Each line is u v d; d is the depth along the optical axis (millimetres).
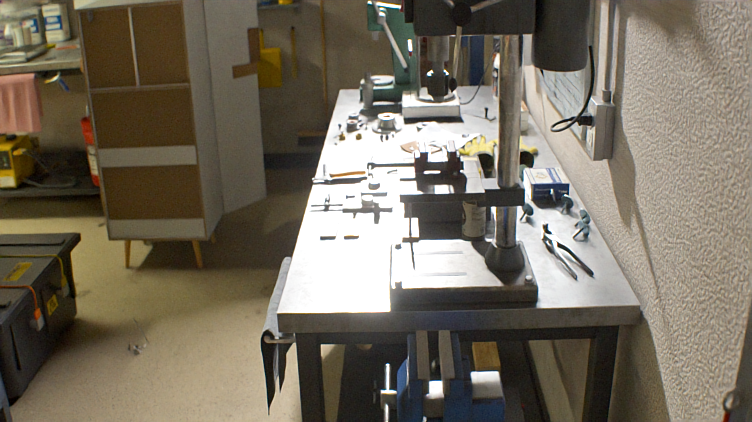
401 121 2464
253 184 3944
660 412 1235
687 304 1113
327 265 1534
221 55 3591
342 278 1480
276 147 4883
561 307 1335
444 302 1365
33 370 2768
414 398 1123
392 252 1500
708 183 1025
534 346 2512
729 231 954
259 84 4691
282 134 4849
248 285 3463
